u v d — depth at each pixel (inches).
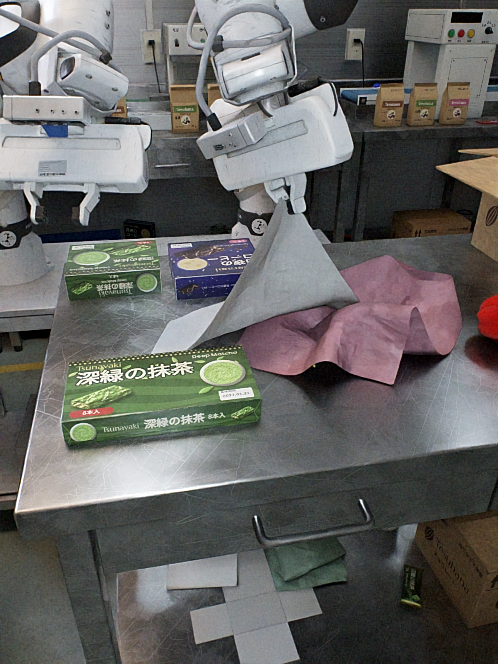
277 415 25.04
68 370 25.59
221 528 24.63
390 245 42.93
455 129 85.16
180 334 31.01
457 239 44.09
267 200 50.36
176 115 78.98
